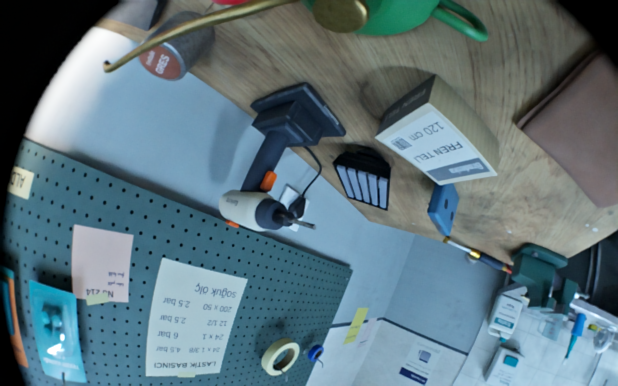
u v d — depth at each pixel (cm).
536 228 28.3
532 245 33.8
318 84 20.4
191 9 6.0
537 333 90.2
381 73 15.9
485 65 9.3
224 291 38.3
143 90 14.4
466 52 9.1
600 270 66.9
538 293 34.4
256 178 26.1
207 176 30.7
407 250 143.3
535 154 15.0
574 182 13.3
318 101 22.4
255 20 10.3
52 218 7.6
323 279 65.9
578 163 10.0
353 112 24.3
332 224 65.0
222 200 27.4
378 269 108.2
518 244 38.8
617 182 6.1
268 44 14.2
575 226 19.2
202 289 34.0
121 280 20.4
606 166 6.6
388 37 10.9
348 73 17.3
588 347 61.7
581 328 44.6
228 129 30.2
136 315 23.4
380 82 17.3
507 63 7.7
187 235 29.1
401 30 6.5
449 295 127.9
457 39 8.2
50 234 7.6
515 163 18.6
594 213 13.6
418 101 14.6
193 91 21.5
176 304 29.9
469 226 44.9
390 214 63.6
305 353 70.9
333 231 66.5
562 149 10.6
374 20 5.7
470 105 14.9
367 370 142.9
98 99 8.2
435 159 20.4
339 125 27.0
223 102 26.8
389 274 125.9
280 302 53.0
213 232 33.1
